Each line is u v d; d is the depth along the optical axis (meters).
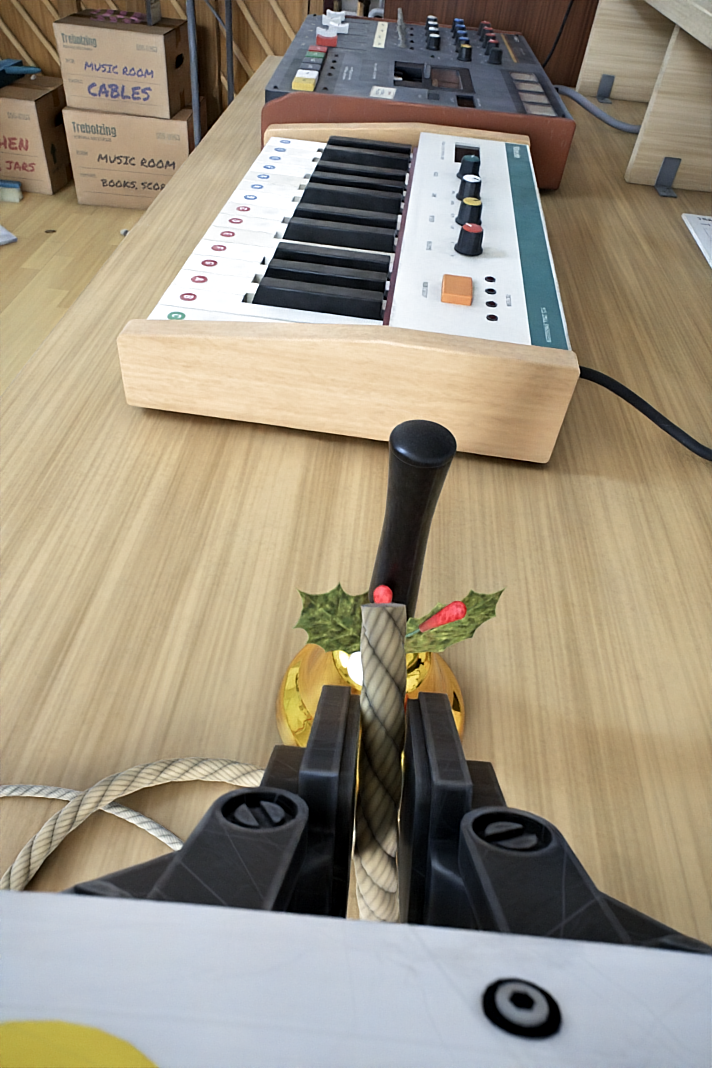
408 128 0.624
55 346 0.451
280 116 0.680
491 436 0.382
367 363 0.361
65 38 2.148
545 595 0.329
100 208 2.460
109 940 0.050
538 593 0.330
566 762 0.269
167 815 0.244
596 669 0.301
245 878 0.071
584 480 0.392
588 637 0.313
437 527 0.356
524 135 0.629
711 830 0.254
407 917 0.094
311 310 0.411
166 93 2.211
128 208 2.472
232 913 0.055
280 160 0.594
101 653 0.289
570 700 0.289
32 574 0.316
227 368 0.375
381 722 0.119
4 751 0.256
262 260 0.455
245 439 0.396
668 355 0.499
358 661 0.228
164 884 0.069
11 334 1.835
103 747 0.260
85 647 0.290
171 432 0.396
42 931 0.051
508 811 0.088
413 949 0.051
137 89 2.216
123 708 0.272
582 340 0.506
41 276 2.073
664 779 0.267
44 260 2.148
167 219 0.606
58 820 0.229
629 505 0.379
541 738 0.275
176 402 0.394
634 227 0.672
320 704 0.117
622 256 0.620
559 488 0.385
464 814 0.090
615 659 0.305
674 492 0.390
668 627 0.320
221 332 0.365
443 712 0.116
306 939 0.052
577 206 0.701
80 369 0.434
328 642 0.215
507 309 0.393
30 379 0.423
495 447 0.386
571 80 1.081
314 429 0.395
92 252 2.209
